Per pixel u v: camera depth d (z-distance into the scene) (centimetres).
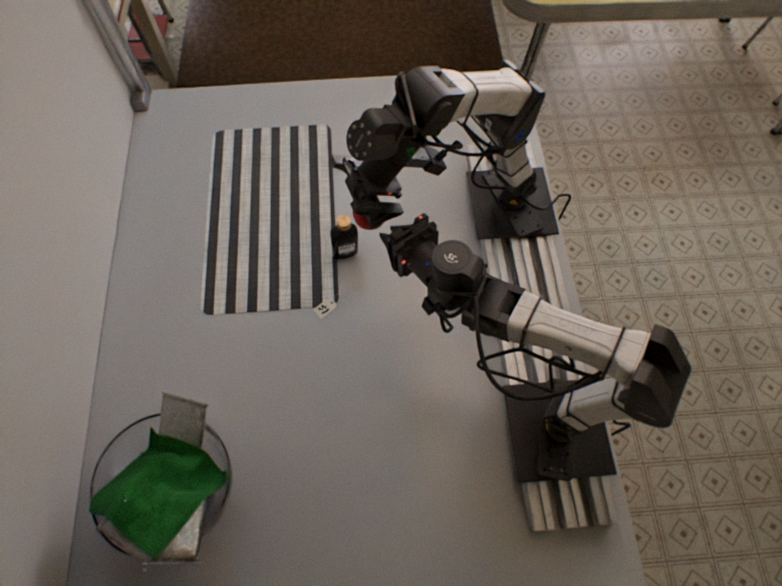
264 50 205.7
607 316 208.8
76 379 113.0
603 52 267.2
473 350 123.6
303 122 151.1
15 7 99.7
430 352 123.4
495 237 130.6
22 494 92.8
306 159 145.5
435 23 212.0
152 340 124.4
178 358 122.6
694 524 178.0
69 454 108.3
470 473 112.5
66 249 112.5
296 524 108.4
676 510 179.9
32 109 103.4
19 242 96.9
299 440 115.2
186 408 103.7
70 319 112.3
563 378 119.4
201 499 99.8
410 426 116.5
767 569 172.4
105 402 118.4
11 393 91.9
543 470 108.3
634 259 219.1
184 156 146.1
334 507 109.7
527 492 107.6
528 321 77.9
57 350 106.7
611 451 109.9
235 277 130.9
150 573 104.6
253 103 153.9
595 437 111.0
